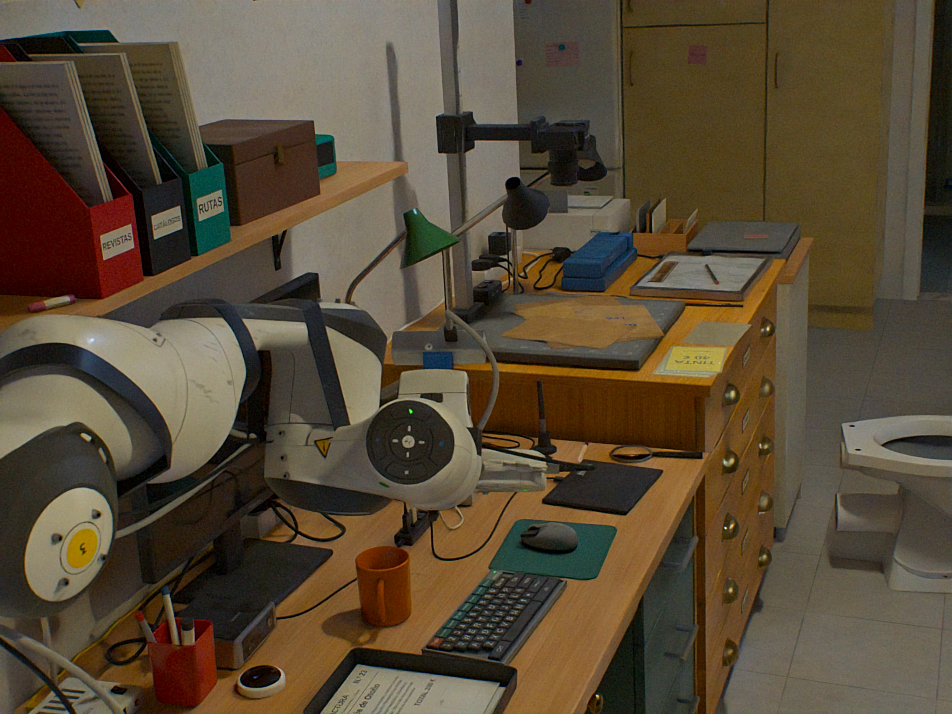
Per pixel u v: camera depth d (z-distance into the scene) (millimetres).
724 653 3006
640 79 5734
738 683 3214
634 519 2341
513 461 1276
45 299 1640
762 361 3314
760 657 3319
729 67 5589
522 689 1847
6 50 1667
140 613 1819
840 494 3656
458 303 3003
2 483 772
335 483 1137
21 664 1906
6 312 1591
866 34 5365
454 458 1113
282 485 1149
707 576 2769
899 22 5853
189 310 1014
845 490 4227
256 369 1030
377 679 1877
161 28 2129
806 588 3639
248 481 2137
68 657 2004
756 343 3208
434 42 3162
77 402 859
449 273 2774
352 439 1114
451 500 1212
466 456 1143
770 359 3440
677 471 2531
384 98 2920
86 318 903
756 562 3409
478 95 3453
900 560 3609
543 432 2646
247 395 1040
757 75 5559
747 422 3139
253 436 1173
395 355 1309
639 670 2328
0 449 796
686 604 2644
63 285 1637
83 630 2033
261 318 1058
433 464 1100
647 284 3227
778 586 3657
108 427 879
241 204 1985
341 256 2768
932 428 3692
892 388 5081
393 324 3034
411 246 2346
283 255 2538
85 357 863
